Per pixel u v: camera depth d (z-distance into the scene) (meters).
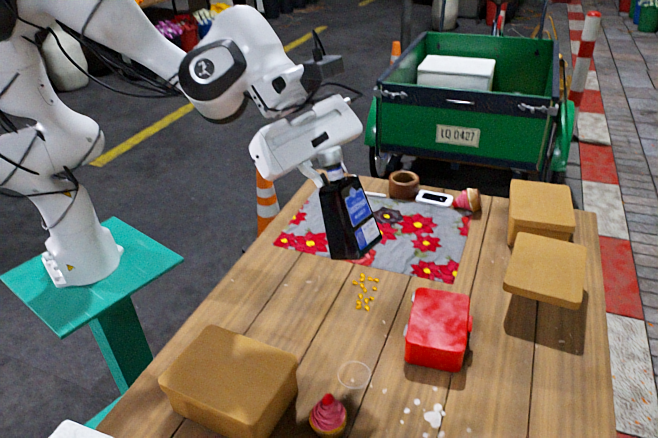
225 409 0.758
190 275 2.381
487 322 1.006
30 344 2.037
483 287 1.096
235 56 0.740
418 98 2.257
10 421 1.725
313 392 0.883
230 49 0.739
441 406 0.846
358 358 0.944
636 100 4.064
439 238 1.256
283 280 1.146
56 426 1.704
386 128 2.411
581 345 0.943
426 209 1.372
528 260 1.028
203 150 3.570
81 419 1.726
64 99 4.710
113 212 2.903
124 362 1.352
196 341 0.879
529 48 2.884
